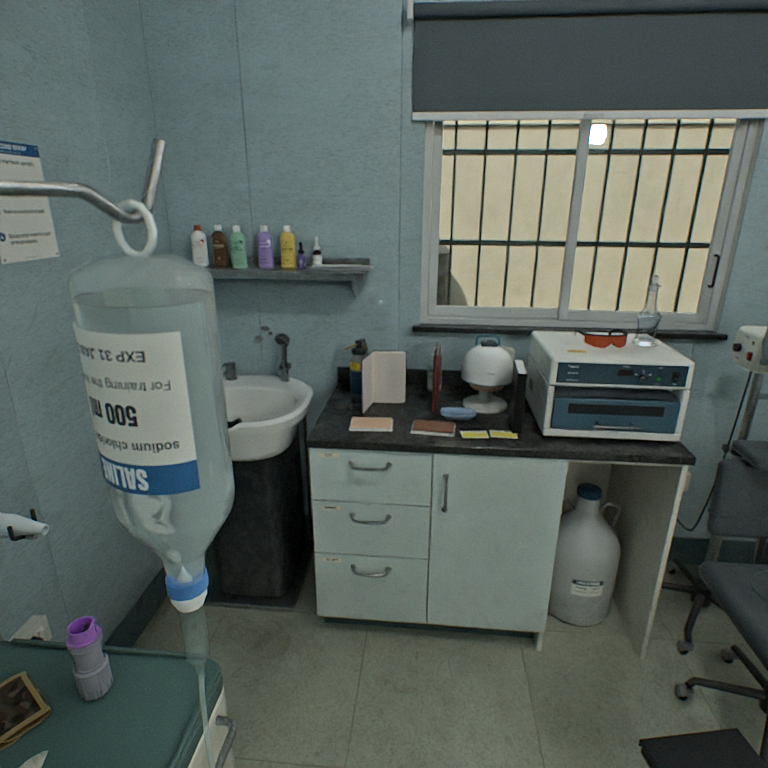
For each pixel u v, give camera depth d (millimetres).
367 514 1789
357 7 1802
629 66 1767
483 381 1854
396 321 2164
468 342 2166
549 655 1926
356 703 1736
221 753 949
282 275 1941
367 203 2017
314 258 2028
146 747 897
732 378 2116
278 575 2137
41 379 1454
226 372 2200
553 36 1758
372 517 1791
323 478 1757
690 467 2263
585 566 1947
